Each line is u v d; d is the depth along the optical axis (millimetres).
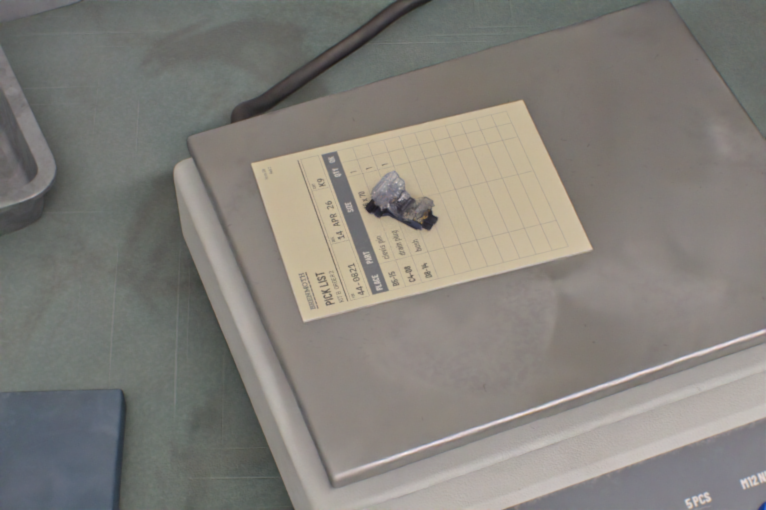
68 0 1149
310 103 969
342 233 912
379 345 872
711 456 859
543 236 909
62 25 1142
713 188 928
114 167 1069
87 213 1048
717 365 884
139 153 1075
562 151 945
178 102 1100
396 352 869
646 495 849
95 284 1016
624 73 978
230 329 935
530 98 968
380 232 912
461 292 890
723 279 892
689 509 850
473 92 972
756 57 1115
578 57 986
